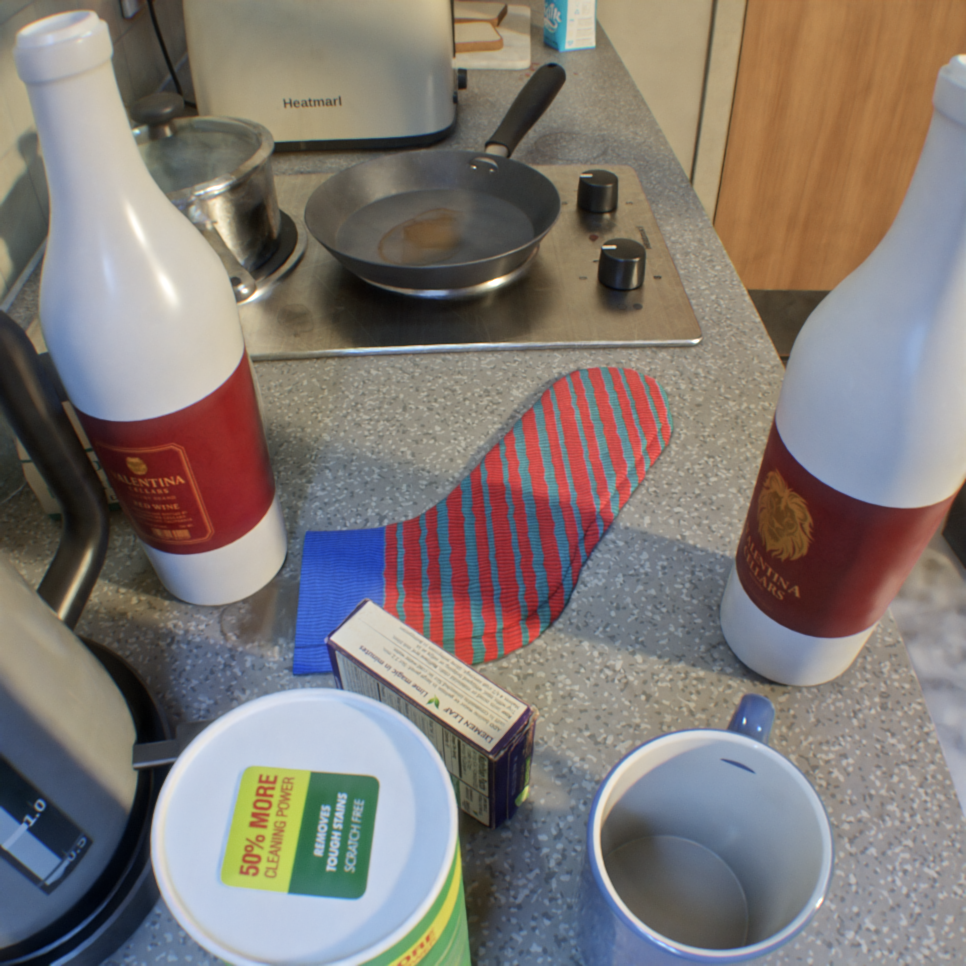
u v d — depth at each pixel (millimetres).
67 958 280
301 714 189
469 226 658
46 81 243
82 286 289
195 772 179
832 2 1394
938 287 244
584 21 1009
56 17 251
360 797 175
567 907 320
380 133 790
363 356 571
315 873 163
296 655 402
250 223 599
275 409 534
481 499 470
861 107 1553
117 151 273
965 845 326
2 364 287
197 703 387
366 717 189
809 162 1649
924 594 631
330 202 659
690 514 467
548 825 345
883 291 257
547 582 429
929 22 1407
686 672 396
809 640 356
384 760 181
